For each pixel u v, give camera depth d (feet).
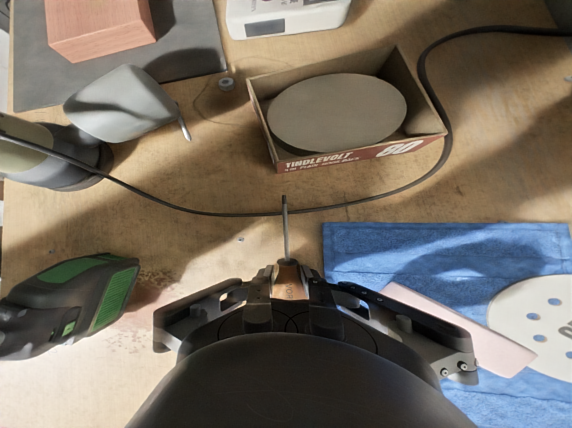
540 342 0.440
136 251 0.640
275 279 0.500
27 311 0.399
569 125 0.503
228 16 0.608
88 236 0.676
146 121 0.518
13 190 0.755
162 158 0.673
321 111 0.530
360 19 0.632
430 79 0.572
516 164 0.509
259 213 0.577
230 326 0.229
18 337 0.389
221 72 0.684
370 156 0.539
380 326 0.276
